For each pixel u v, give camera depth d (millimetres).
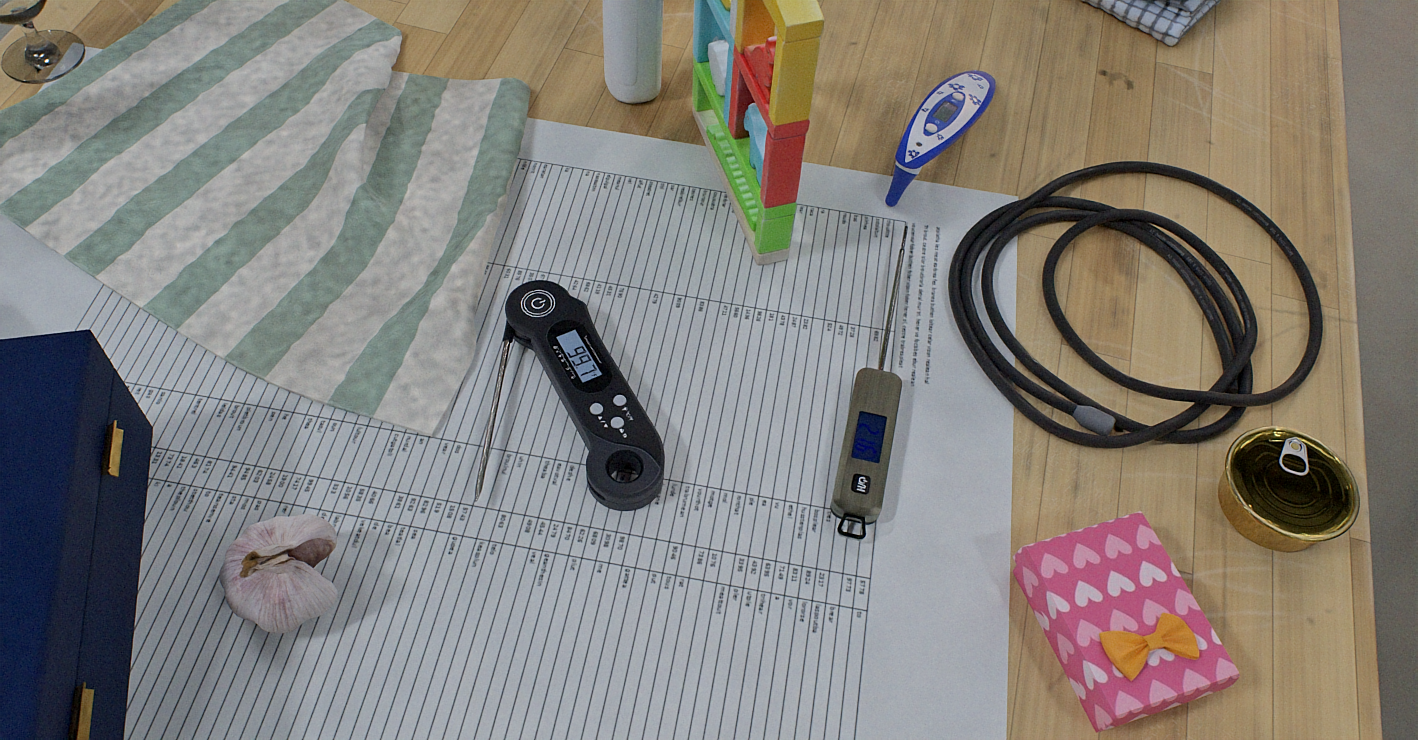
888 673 565
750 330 682
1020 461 639
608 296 692
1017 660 572
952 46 839
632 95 777
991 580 596
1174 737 554
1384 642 1448
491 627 569
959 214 744
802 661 567
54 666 465
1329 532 594
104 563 530
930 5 865
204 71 782
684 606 580
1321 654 582
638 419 621
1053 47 844
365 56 781
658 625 574
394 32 811
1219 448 650
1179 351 688
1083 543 580
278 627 542
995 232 728
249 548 545
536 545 596
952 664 569
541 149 759
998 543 609
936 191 754
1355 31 2149
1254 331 683
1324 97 826
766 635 573
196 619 564
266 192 722
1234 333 690
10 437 513
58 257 689
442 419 637
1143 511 624
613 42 746
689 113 786
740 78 661
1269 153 790
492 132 751
